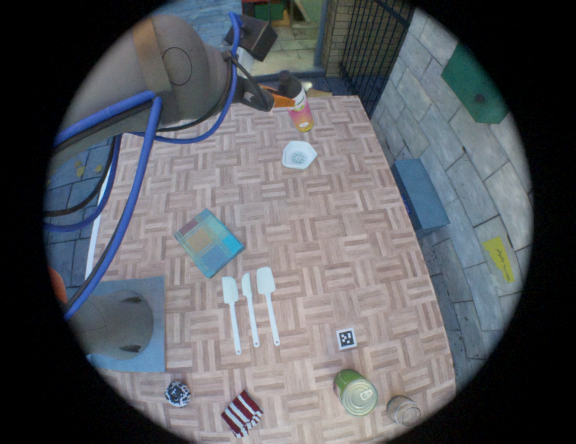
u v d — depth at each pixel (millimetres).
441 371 631
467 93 660
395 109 1317
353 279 758
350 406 508
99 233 801
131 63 138
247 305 716
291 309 714
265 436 556
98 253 768
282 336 680
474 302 904
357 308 719
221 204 865
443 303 1124
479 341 861
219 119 283
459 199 951
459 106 845
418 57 1008
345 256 791
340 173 939
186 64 175
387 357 656
